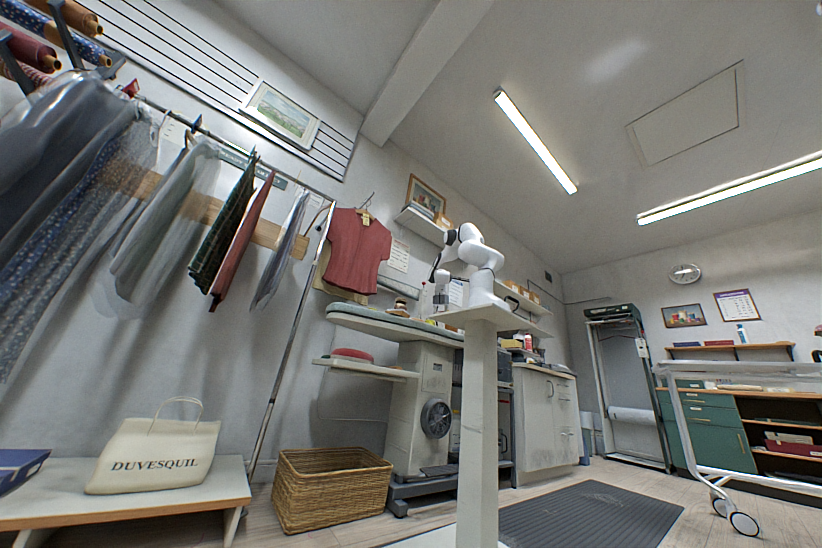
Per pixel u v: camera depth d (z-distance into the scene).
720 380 2.600
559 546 0.948
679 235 3.098
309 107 1.863
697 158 2.146
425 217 2.121
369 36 1.675
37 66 0.790
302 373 1.411
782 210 2.506
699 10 1.338
